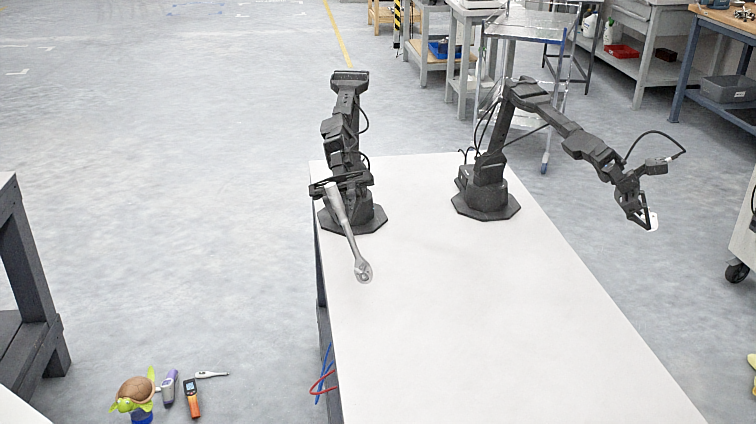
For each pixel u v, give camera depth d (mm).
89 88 5673
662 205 3825
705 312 2929
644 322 2864
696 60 5557
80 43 7012
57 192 3932
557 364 1378
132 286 3082
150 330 2799
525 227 1885
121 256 3311
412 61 6466
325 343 2301
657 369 1366
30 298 2349
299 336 2769
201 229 3553
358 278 1459
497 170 1939
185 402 2432
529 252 1767
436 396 1295
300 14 8337
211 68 6220
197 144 4592
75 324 2832
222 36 7313
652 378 1343
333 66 6300
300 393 2476
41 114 5103
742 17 4258
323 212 1939
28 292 2336
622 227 3596
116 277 3147
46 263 3251
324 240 1816
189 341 2737
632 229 3577
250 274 3175
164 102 5364
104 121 4977
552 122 1611
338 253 1757
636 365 1377
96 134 4746
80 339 2745
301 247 3396
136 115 5094
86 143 4598
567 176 4164
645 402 1284
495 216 1923
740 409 2416
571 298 1584
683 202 3859
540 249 1780
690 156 4452
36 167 4243
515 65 6361
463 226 1889
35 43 7003
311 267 3232
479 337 1454
